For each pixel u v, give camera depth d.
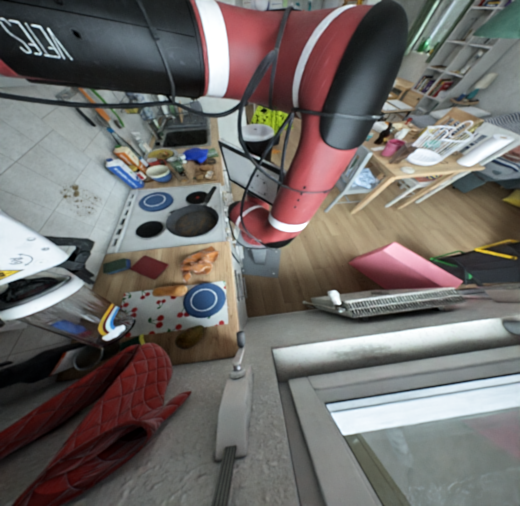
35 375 0.393
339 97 0.154
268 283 1.499
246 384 0.274
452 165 1.293
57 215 0.578
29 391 0.435
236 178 0.496
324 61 0.146
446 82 2.721
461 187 2.031
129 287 0.647
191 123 1.444
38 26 0.123
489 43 2.321
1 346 0.404
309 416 0.339
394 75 0.150
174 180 1.028
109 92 0.965
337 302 0.774
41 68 0.143
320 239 1.756
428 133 1.131
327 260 1.615
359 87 0.147
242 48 0.177
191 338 0.486
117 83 0.169
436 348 0.541
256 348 0.576
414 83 3.322
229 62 0.182
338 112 0.163
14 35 0.123
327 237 1.769
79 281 0.223
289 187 0.267
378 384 0.432
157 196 0.930
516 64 2.181
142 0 0.132
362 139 0.199
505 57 2.253
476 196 2.065
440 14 2.874
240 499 0.154
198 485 0.170
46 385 0.469
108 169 0.846
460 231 1.771
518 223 1.813
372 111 0.168
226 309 0.591
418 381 0.431
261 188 0.436
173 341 0.540
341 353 0.539
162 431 0.249
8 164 0.479
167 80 0.177
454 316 0.669
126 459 0.192
